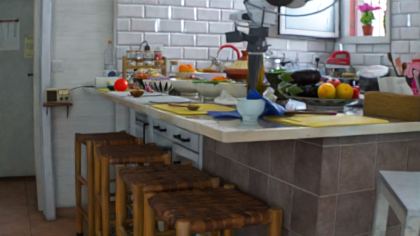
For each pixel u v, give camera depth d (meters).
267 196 1.610
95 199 2.491
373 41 3.504
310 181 1.370
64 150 3.260
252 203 1.488
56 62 3.147
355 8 3.901
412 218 0.922
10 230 2.965
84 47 3.224
